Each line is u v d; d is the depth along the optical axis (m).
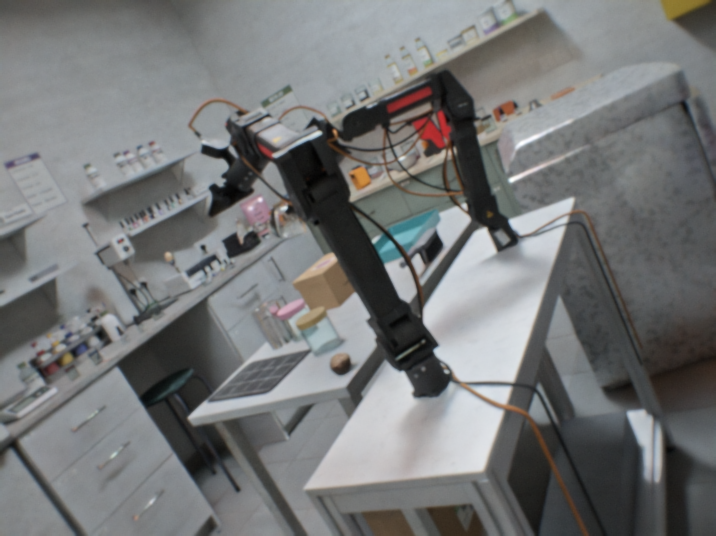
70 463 2.141
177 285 3.129
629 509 1.374
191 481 2.523
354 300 1.589
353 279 0.940
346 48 3.731
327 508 0.887
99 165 3.312
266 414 3.050
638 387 1.679
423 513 1.229
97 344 2.744
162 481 2.415
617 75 2.264
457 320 1.187
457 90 1.341
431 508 1.311
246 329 3.024
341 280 1.629
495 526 0.752
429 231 1.637
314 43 3.809
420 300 1.045
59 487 2.086
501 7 3.089
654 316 1.992
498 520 0.745
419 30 3.488
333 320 1.513
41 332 2.799
